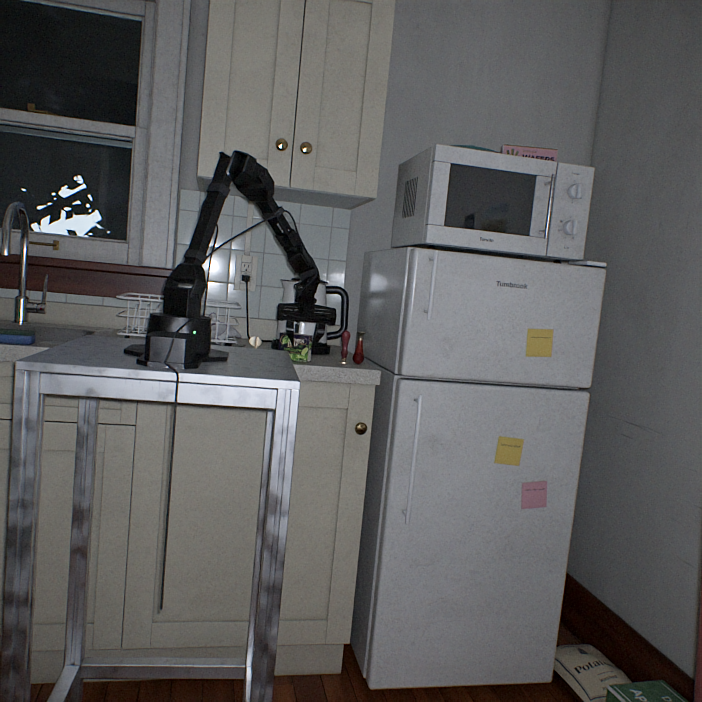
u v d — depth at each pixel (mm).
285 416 1201
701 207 1880
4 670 1172
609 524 2188
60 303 2121
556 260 1903
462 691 1915
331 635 1849
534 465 1830
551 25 2368
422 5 2265
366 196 1927
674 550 1886
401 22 2257
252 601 1680
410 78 2286
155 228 2153
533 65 2371
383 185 2310
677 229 1971
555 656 2017
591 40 2405
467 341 1747
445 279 1715
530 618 1884
